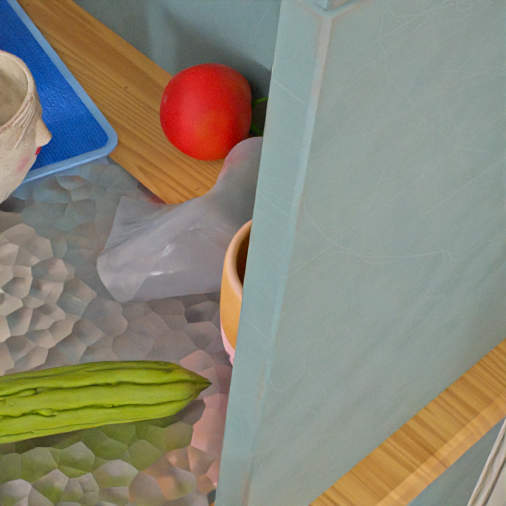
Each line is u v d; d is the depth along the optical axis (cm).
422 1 37.4
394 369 58.3
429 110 42.8
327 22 34.2
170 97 74.4
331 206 41.6
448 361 64.4
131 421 62.8
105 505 60.7
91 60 84.6
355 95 37.9
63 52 84.9
